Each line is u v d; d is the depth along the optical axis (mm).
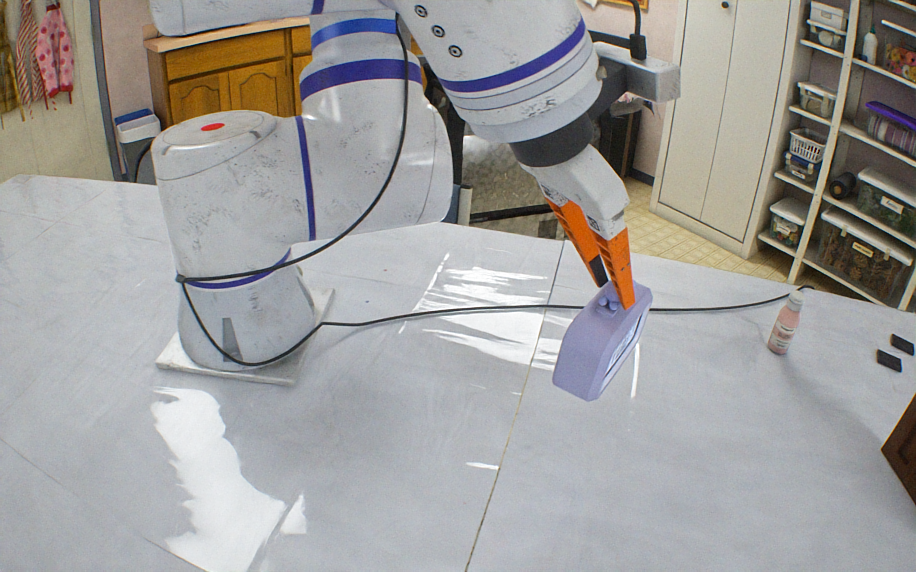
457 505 530
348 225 649
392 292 843
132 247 947
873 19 1729
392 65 616
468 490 546
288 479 545
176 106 2652
